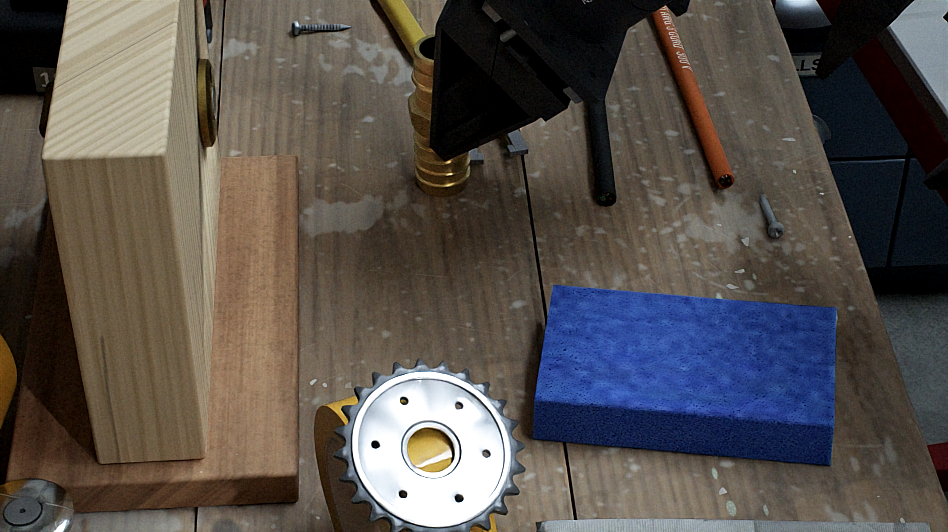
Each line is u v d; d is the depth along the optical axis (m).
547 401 0.808
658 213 0.945
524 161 0.977
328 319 0.884
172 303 0.733
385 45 1.056
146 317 0.737
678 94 1.022
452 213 0.944
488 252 0.921
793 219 0.941
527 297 0.896
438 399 0.706
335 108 1.011
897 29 1.081
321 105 1.013
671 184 0.962
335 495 0.760
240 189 0.929
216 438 0.800
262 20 1.075
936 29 1.081
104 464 0.789
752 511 0.794
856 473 0.811
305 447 0.821
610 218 0.941
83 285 0.724
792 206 0.949
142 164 0.689
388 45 1.056
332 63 1.043
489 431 0.706
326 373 0.856
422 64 0.906
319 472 0.770
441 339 0.874
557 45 0.834
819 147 0.987
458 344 0.871
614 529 0.783
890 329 2.218
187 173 0.764
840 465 0.814
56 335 0.849
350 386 0.850
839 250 0.923
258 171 0.939
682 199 0.953
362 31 1.067
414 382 0.707
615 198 0.945
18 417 0.809
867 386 0.851
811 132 0.996
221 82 1.029
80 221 0.704
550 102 0.859
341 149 0.983
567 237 0.930
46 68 1.003
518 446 0.706
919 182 2.112
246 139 0.990
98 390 0.760
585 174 0.968
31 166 0.972
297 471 0.791
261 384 0.825
